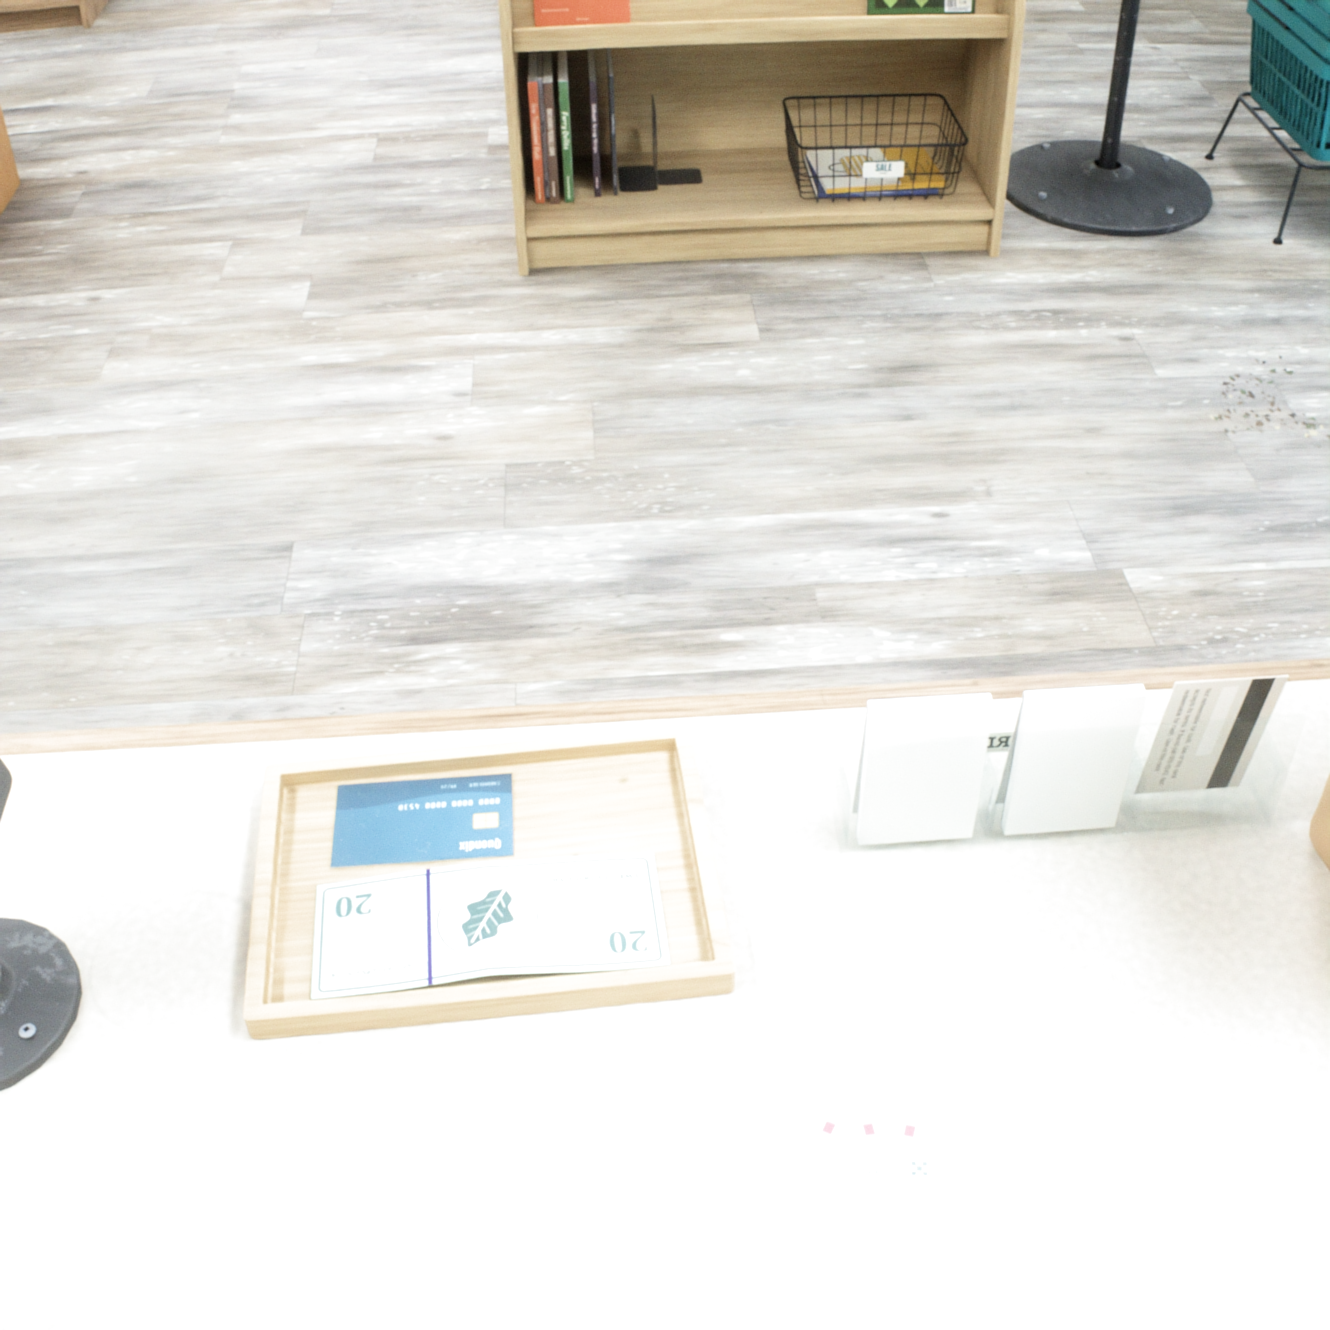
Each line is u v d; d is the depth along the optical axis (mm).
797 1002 683
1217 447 2631
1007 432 2667
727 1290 582
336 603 2345
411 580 2383
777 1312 575
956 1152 625
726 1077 654
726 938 690
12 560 2441
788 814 767
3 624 2321
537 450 2642
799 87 3251
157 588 2380
